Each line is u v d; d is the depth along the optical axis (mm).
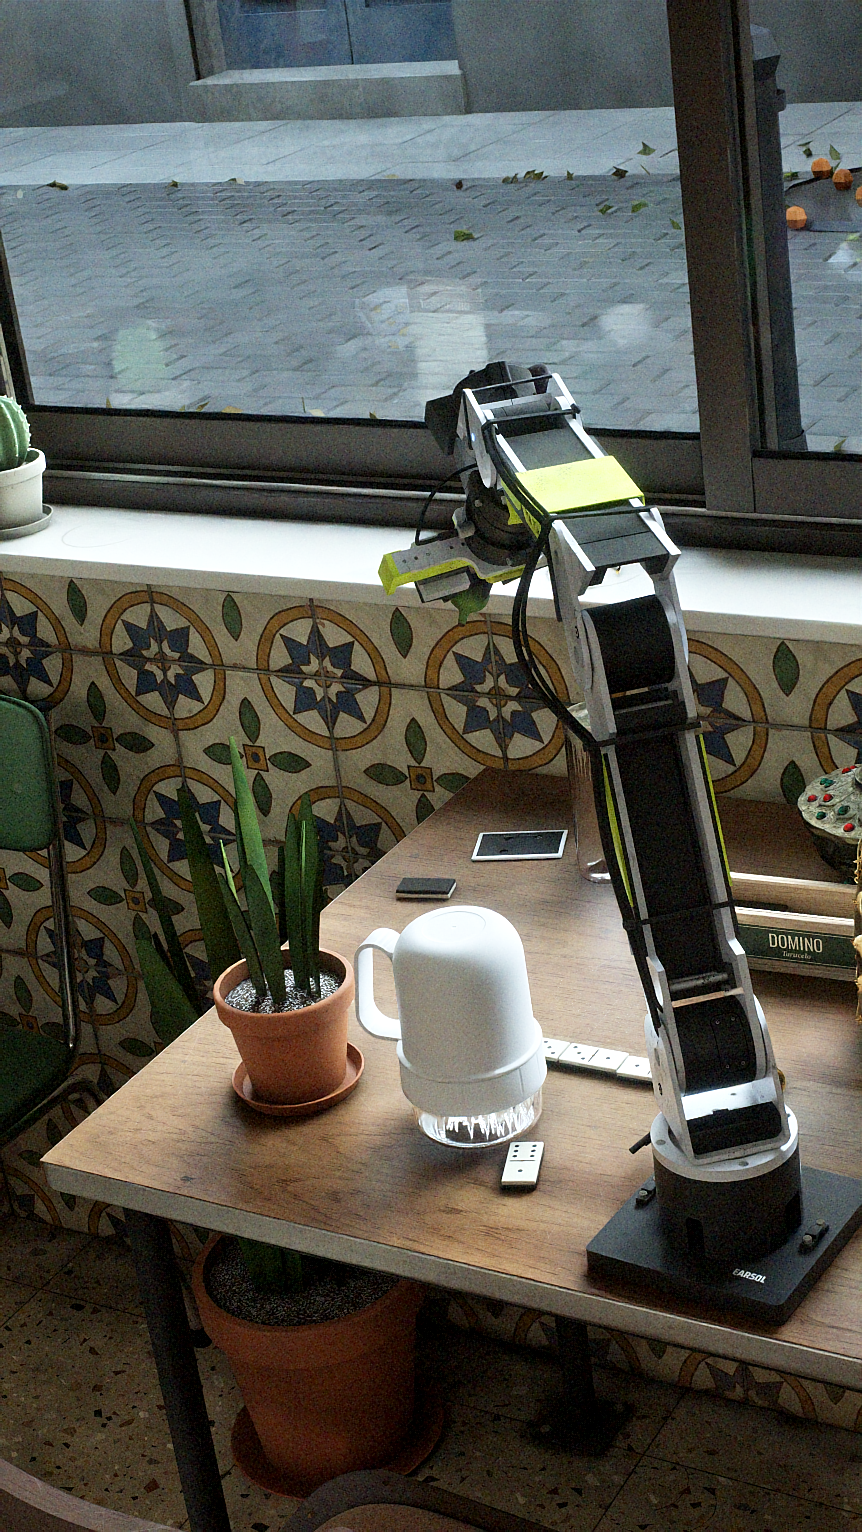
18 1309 2844
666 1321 1508
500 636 2269
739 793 2209
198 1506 1895
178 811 2579
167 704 2521
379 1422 2472
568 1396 2508
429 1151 1704
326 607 2359
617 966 1911
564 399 1707
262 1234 1665
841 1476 2416
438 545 1844
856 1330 1467
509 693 2292
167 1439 2596
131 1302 2829
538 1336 2644
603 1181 1644
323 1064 1764
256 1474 2519
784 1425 2495
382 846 2455
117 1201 1728
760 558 2208
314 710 2423
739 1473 2438
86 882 2698
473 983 1633
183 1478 1888
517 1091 1672
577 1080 1765
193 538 2467
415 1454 2519
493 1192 1648
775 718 2156
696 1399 2549
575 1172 1658
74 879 2706
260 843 1768
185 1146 1749
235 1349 2407
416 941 1654
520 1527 1767
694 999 1849
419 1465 2508
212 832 2567
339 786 2450
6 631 2594
